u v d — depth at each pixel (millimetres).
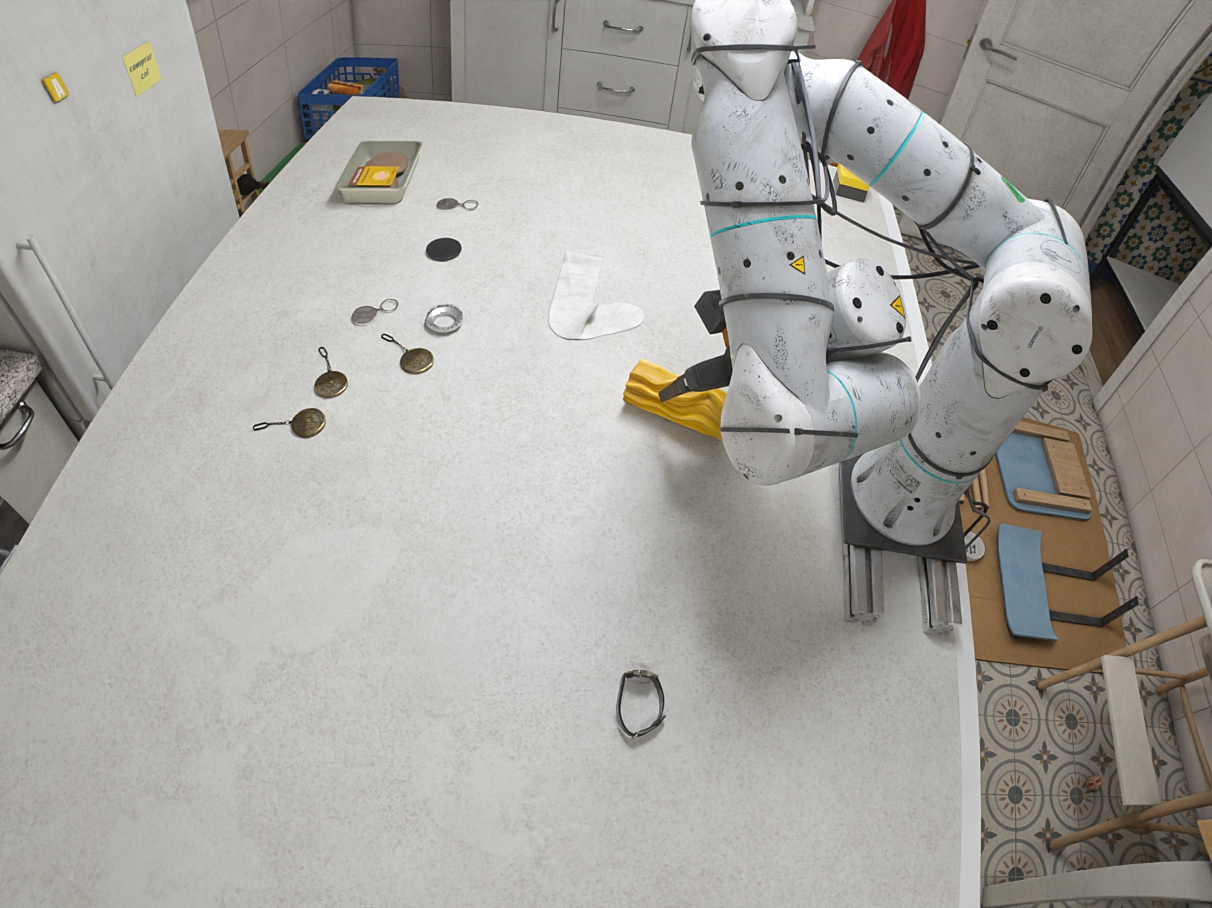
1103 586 1941
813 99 625
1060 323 563
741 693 789
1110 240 2889
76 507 821
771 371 621
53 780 613
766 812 708
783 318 608
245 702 713
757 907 643
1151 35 1978
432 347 1055
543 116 1526
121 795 620
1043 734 1642
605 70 2435
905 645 841
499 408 998
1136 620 1882
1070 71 2138
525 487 925
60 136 826
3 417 882
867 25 2420
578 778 715
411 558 847
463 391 1010
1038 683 1714
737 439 660
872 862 676
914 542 872
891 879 664
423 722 731
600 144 1466
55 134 817
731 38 554
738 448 662
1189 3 1889
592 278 1178
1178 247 2790
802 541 919
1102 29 1997
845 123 624
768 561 896
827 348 675
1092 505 2138
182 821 619
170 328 1033
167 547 809
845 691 800
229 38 1933
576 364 1063
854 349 662
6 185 762
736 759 742
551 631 812
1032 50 2125
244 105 2167
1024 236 614
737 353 645
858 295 654
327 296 1103
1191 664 1658
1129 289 2653
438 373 1026
